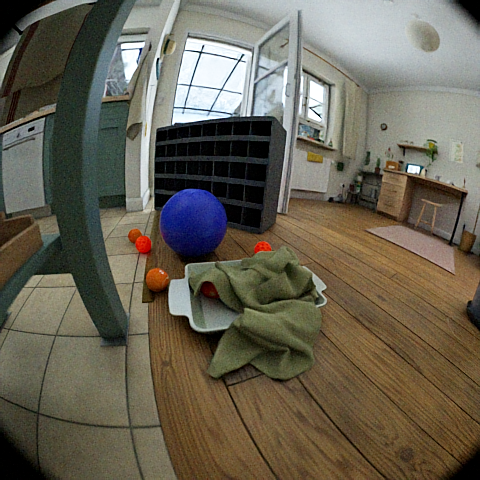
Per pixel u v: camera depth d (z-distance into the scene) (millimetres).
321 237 1005
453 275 613
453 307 368
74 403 109
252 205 914
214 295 415
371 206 2999
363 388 213
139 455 85
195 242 539
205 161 1019
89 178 188
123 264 532
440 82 910
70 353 191
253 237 899
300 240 924
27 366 96
